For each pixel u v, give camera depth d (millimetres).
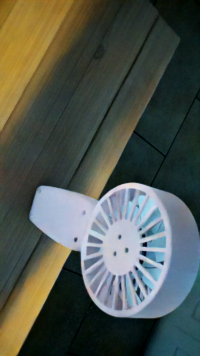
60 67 380
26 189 383
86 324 1652
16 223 383
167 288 240
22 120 368
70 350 1629
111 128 425
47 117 382
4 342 400
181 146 1774
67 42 379
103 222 311
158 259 264
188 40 1684
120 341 1779
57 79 380
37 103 373
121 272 264
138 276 253
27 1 351
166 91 1667
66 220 331
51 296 1530
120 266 266
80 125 403
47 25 365
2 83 352
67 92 389
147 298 242
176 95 1703
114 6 401
